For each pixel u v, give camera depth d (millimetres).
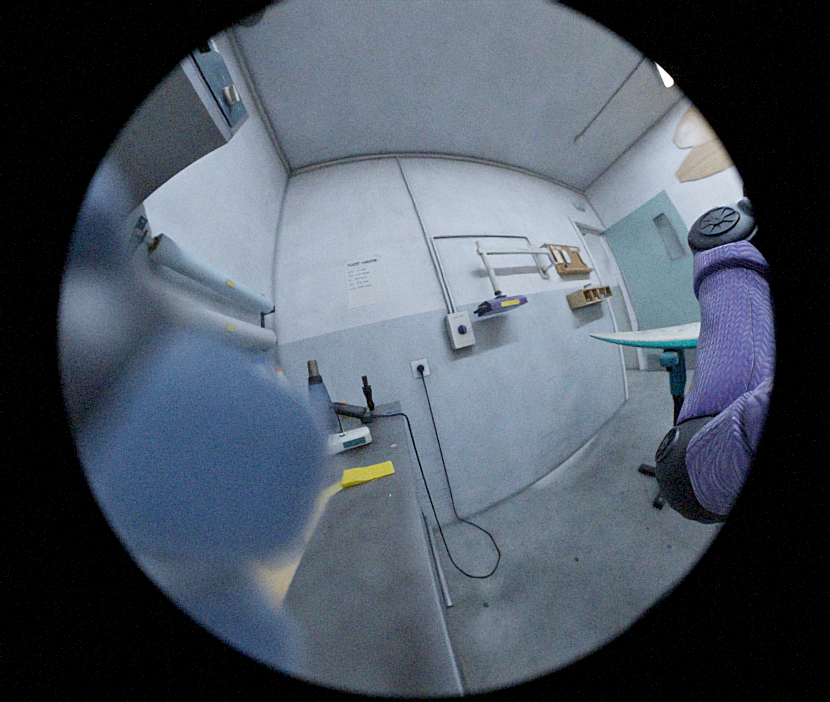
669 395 698
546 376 961
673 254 755
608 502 414
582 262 1215
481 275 1007
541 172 1382
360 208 982
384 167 1087
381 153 1091
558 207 1347
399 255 955
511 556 416
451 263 991
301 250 883
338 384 799
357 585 59
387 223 984
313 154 907
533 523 546
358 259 917
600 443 834
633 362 1510
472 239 1048
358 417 514
